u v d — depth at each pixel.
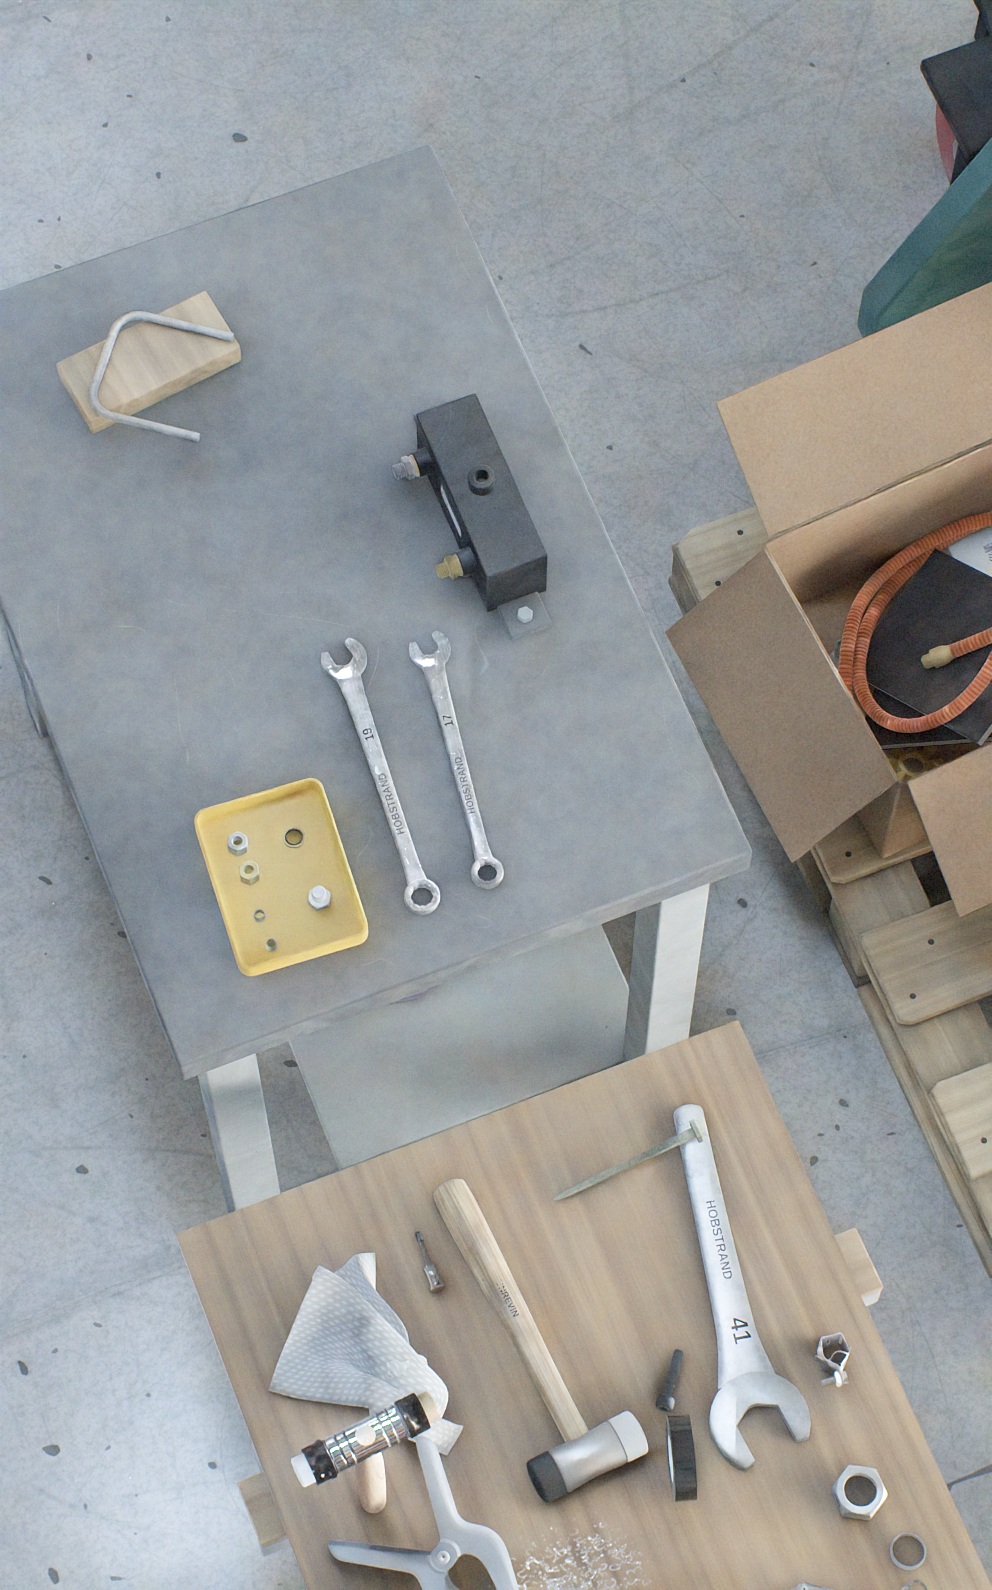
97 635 3.520
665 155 4.707
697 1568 3.317
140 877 3.427
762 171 4.697
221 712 3.489
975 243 4.382
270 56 4.766
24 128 4.727
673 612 4.467
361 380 3.621
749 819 4.365
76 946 4.310
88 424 3.593
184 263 3.672
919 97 4.736
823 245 4.657
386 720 3.485
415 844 3.437
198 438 3.566
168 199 4.687
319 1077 4.058
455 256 3.673
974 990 4.156
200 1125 4.227
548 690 3.496
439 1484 3.283
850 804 4.065
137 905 3.416
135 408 3.600
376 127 4.725
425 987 3.417
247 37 4.776
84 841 4.360
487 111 4.733
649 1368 3.385
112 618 3.526
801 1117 4.227
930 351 4.156
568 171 4.699
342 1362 3.372
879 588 4.339
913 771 4.251
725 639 4.166
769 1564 3.318
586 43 4.770
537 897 3.417
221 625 3.523
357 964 3.393
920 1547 3.324
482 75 4.753
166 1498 4.068
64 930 4.318
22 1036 4.269
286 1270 3.422
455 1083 4.055
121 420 3.567
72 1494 4.070
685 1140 3.447
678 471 4.539
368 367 3.627
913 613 4.268
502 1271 3.395
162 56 4.766
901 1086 4.231
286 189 4.692
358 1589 3.312
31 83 4.752
